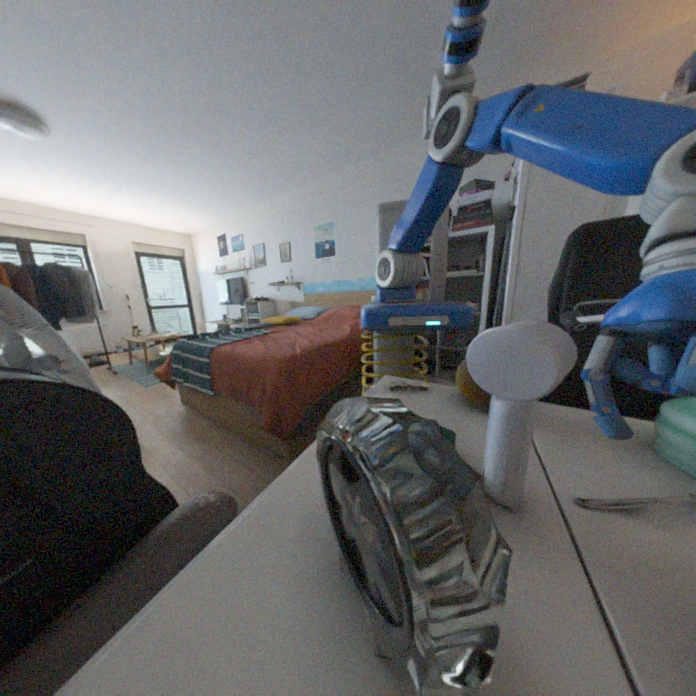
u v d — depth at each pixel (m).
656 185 0.204
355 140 2.218
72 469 0.279
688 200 0.188
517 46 1.420
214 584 0.153
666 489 0.208
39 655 0.220
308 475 0.242
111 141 2.086
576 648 0.119
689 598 0.136
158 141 2.112
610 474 0.227
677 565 0.152
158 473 1.165
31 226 3.280
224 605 0.142
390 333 0.615
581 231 0.602
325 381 1.436
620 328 0.212
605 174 0.242
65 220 3.518
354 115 1.908
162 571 0.306
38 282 2.370
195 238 4.942
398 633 0.091
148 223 4.247
